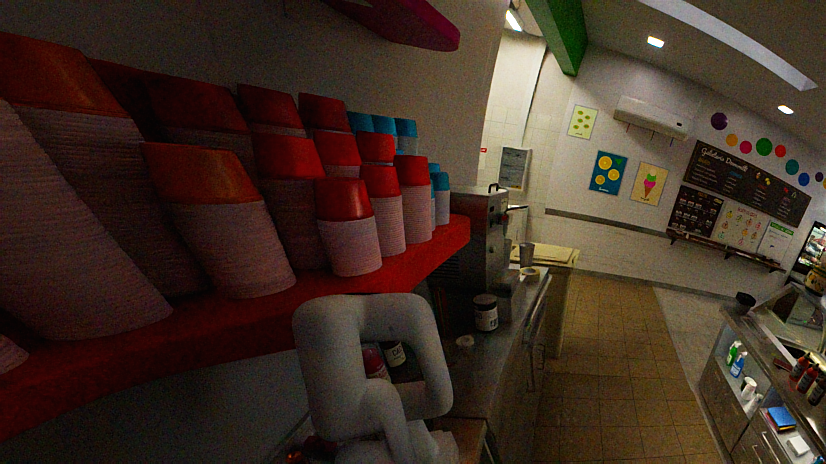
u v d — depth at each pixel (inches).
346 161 7.34
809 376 56.58
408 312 9.99
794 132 134.47
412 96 14.48
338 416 6.04
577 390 80.31
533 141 91.99
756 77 82.79
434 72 15.66
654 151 121.71
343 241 7.66
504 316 37.82
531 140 91.19
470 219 27.05
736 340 93.16
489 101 69.30
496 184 29.32
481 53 21.88
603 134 105.37
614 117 98.72
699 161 133.37
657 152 122.67
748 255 186.04
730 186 149.86
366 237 9.03
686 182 139.98
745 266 192.95
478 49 20.73
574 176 113.06
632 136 111.95
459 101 23.28
